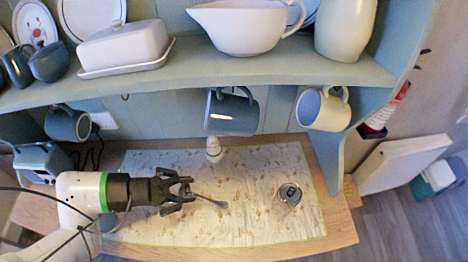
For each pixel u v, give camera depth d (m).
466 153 1.297
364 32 0.223
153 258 0.395
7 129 0.416
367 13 0.203
